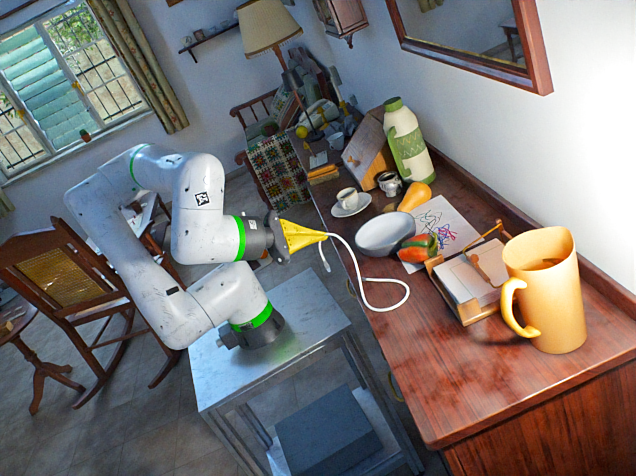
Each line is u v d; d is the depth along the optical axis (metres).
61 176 4.917
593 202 0.904
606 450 0.968
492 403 0.864
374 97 2.362
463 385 0.919
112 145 4.878
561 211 1.044
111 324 3.636
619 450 0.976
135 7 4.418
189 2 4.476
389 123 1.514
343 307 2.713
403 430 1.637
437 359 0.995
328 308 1.523
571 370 0.853
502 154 1.209
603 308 0.931
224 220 1.092
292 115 4.094
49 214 5.052
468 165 1.494
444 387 0.933
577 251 1.055
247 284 1.435
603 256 0.957
